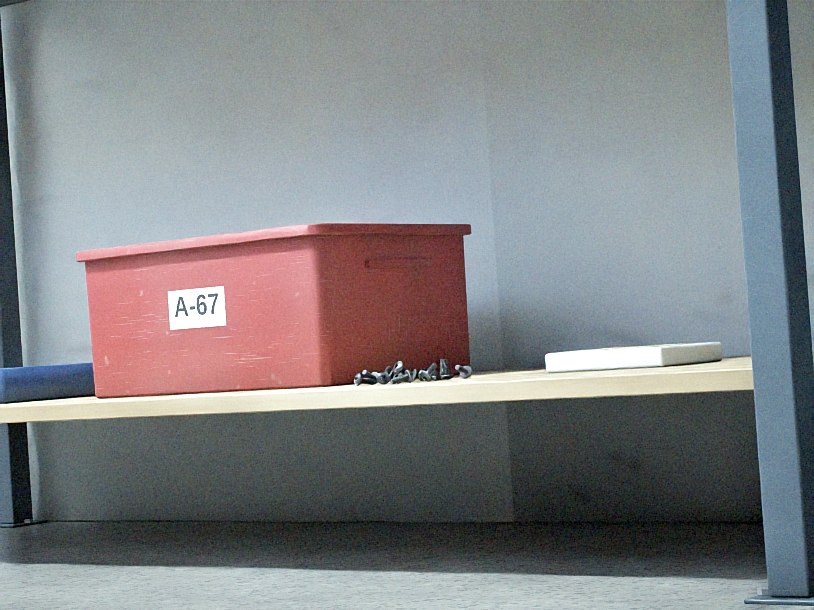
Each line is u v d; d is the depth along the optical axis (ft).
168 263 7.702
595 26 8.221
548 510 8.423
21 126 10.408
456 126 8.672
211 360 7.579
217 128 9.547
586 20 8.247
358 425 9.053
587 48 8.247
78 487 10.207
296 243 7.295
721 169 7.876
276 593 6.610
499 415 8.568
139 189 9.882
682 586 6.088
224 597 6.598
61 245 10.242
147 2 9.817
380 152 8.936
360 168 9.009
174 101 9.719
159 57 9.775
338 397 6.716
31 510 10.270
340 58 9.066
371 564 7.289
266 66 9.344
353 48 9.017
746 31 5.628
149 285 7.769
